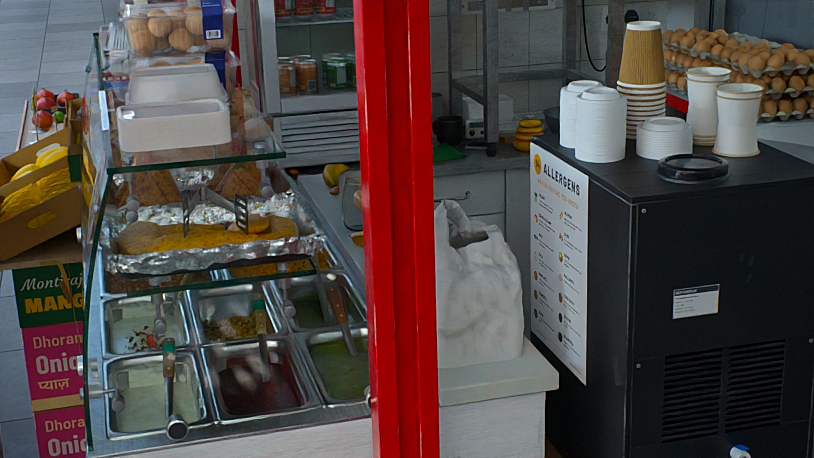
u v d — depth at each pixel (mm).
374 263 1774
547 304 2236
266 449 1959
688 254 1885
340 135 3746
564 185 2086
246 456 1953
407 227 1797
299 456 1979
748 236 1904
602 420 2039
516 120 4229
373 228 1757
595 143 2013
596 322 2017
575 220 2053
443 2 4137
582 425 2134
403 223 1793
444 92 4236
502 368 2067
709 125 2101
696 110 2106
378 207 1749
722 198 1870
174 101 1952
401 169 1766
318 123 3719
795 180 1896
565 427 2220
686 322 1922
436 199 3809
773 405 2158
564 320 2158
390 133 1745
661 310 1903
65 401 3413
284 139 3705
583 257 2036
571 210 2066
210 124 1863
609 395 1997
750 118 2016
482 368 2070
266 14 3569
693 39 3647
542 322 2274
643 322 1900
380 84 1694
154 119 1838
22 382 4194
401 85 1728
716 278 1912
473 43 4210
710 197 1864
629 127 2167
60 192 3371
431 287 1811
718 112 2044
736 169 1956
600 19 4310
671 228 1862
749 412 2010
